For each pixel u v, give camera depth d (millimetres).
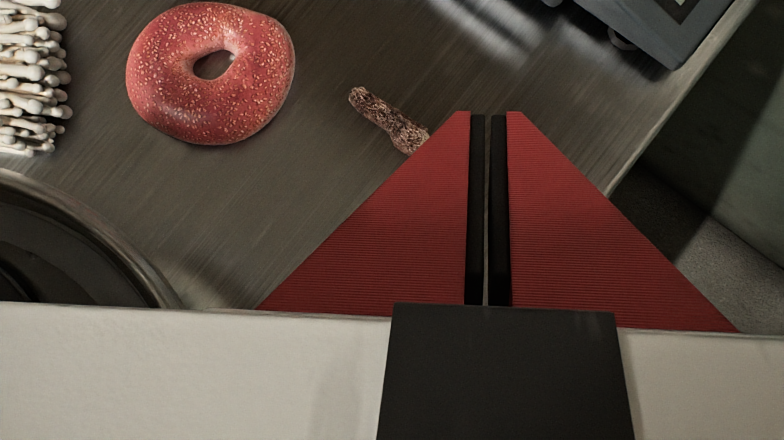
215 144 442
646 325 74
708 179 1209
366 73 457
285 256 442
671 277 79
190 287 441
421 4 463
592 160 444
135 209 449
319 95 456
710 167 1167
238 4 467
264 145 452
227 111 430
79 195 452
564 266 81
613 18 431
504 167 96
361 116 453
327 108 455
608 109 448
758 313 1301
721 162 1127
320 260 84
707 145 1112
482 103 452
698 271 1316
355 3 464
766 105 918
